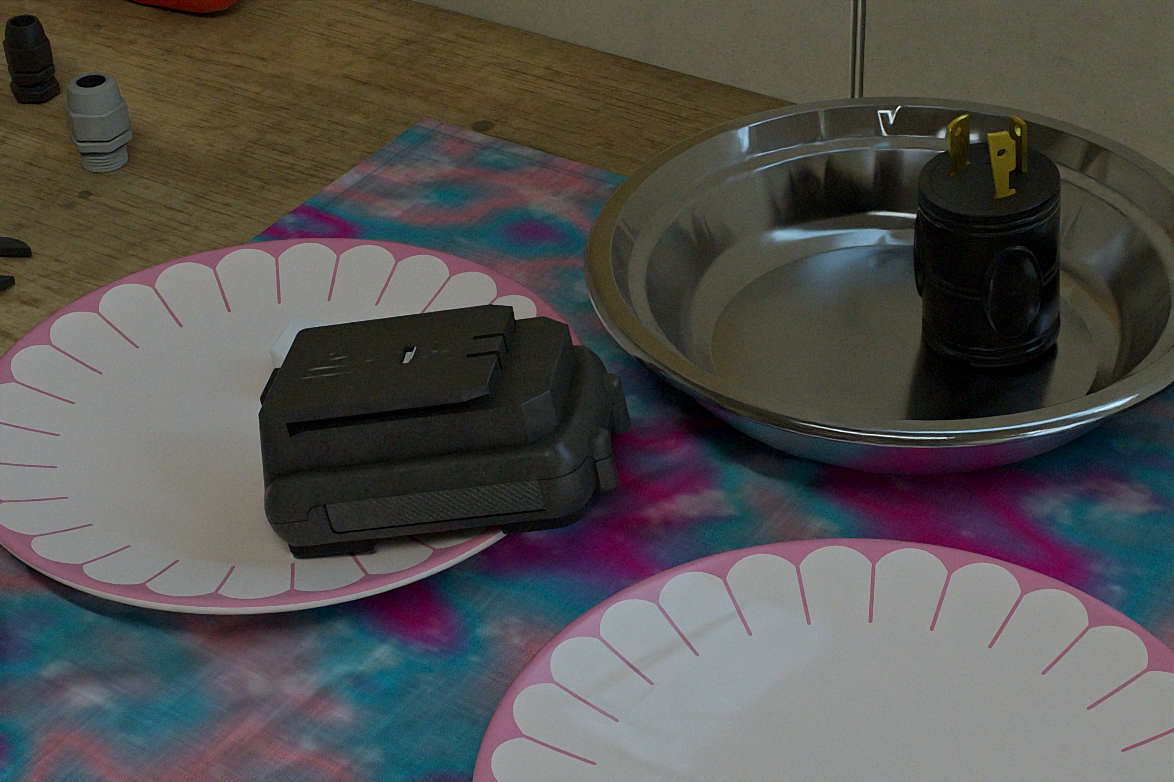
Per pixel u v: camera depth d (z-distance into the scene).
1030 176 0.817
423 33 1.098
